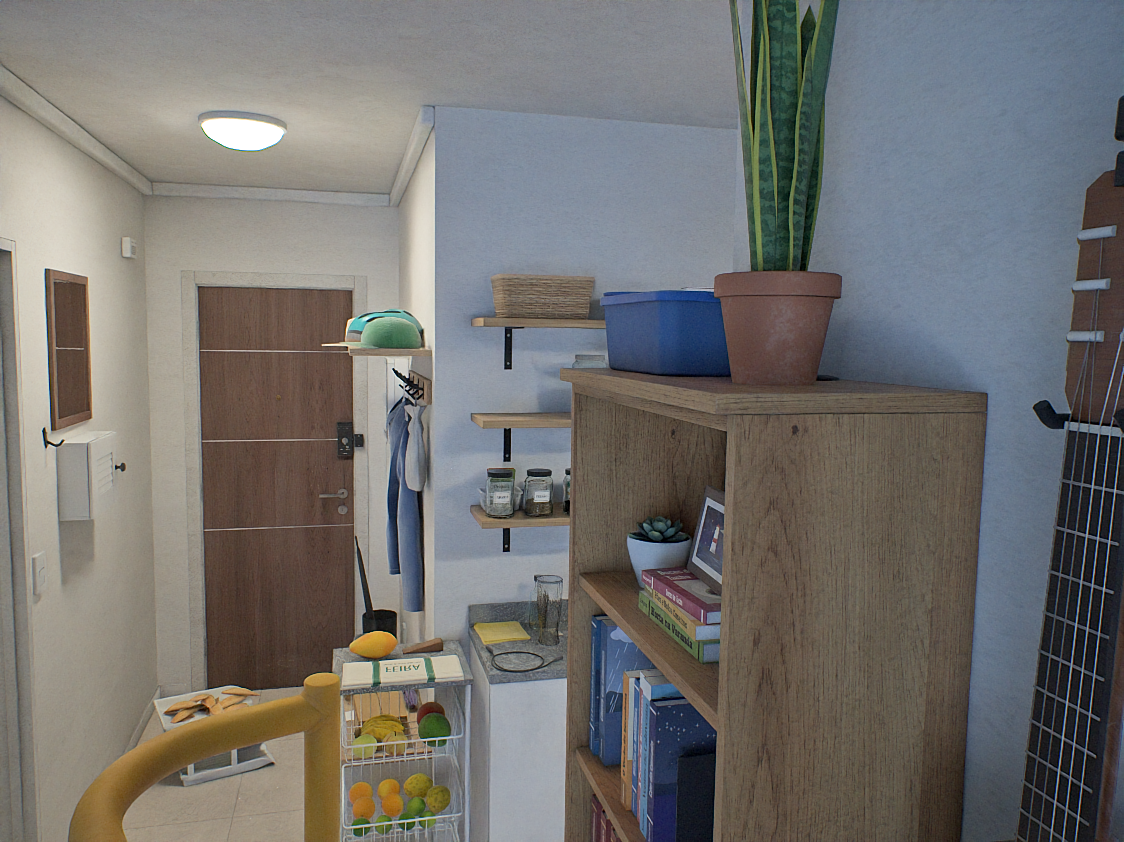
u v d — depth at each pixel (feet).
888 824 2.890
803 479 2.687
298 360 14.240
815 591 2.736
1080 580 1.956
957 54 2.967
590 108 8.686
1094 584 1.923
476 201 8.857
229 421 14.070
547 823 8.246
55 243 9.310
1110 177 1.946
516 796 8.143
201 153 11.186
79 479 9.343
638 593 4.186
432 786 8.976
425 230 9.768
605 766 4.412
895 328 3.313
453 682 8.117
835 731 2.804
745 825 2.756
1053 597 2.030
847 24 3.610
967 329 2.931
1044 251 2.607
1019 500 2.711
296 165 11.894
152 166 12.128
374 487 14.735
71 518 9.361
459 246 8.859
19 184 8.284
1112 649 1.886
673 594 3.581
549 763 8.192
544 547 9.392
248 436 14.164
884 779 2.869
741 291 3.036
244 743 5.924
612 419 4.492
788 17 2.995
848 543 2.748
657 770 3.656
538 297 8.378
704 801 3.618
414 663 8.428
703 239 9.495
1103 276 1.953
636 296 3.805
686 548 4.204
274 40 6.803
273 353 14.134
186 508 14.032
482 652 8.465
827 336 3.778
